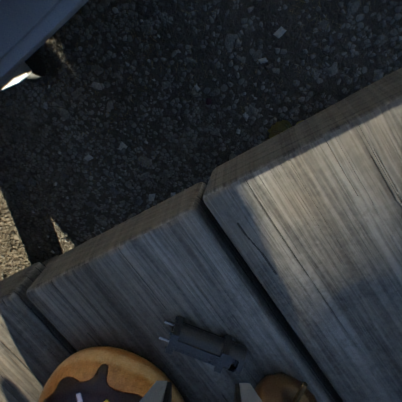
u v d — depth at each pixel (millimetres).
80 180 1118
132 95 991
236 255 242
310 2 851
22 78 928
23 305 275
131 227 252
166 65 948
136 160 1064
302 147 197
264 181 206
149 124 1016
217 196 215
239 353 245
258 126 973
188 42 919
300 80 914
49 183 1138
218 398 278
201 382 275
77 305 264
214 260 232
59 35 962
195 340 245
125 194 1113
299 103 935
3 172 1146
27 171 1133
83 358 256
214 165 1034
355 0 838
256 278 252
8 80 861
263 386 243
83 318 268
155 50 938
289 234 217
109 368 250
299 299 234
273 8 865
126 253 240
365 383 251
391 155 191
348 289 226
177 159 1043
